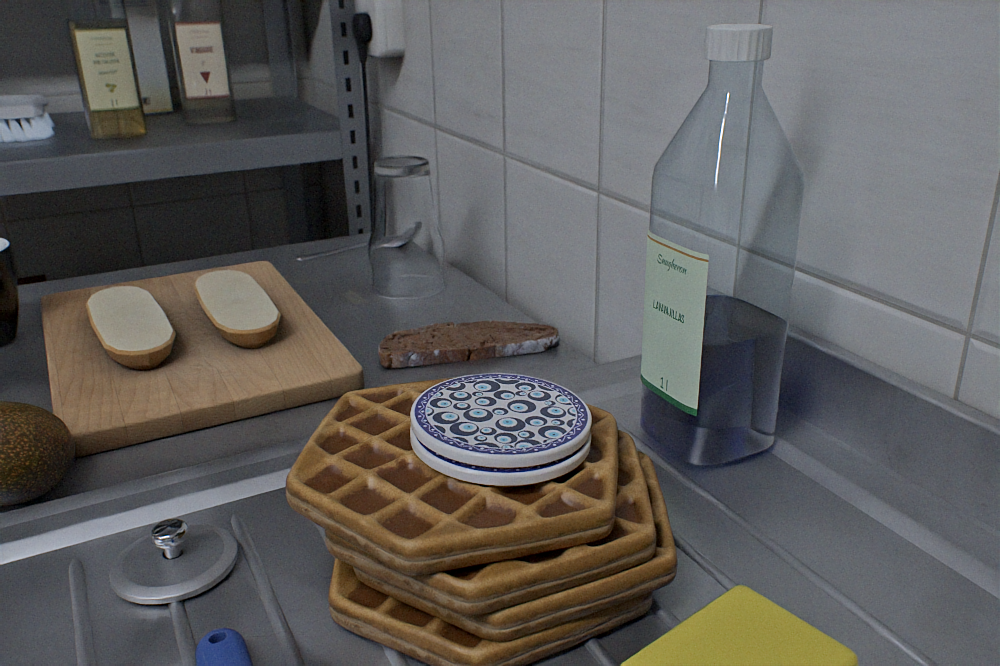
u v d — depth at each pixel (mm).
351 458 481
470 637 436
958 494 541
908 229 557
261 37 1618
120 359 796
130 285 1015
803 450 608
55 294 991
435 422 478
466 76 1076
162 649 454
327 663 442
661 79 745
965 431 528
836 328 625
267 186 1712
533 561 434
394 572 429
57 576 509
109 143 1257
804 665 388
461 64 1082
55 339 875
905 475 573
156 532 497
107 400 753
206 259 1168
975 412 529
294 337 870
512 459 448
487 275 1132
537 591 422
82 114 1486
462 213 1165
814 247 629
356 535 426
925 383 568
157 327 837
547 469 454
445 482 459
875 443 590
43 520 548
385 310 992
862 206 585
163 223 1648
